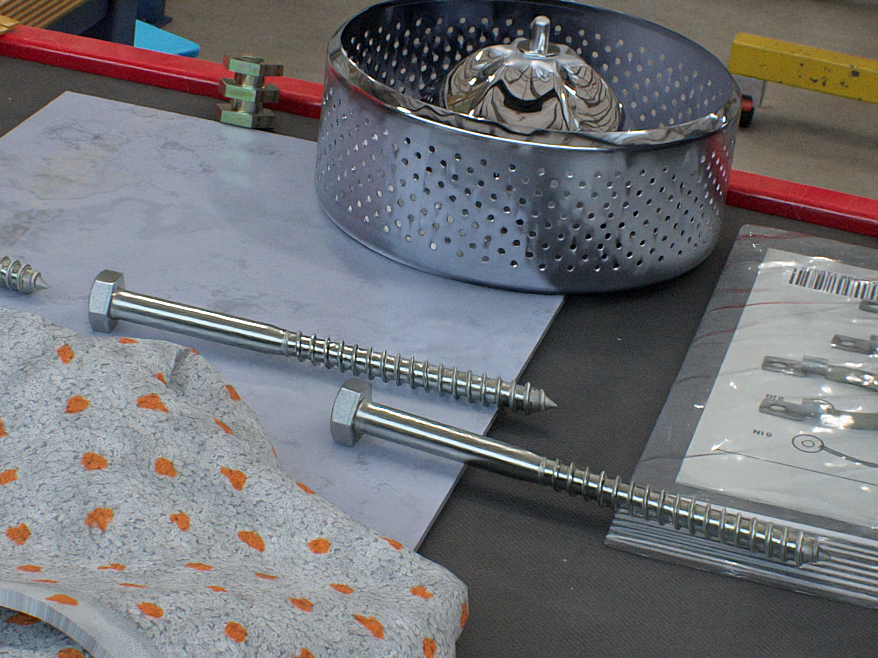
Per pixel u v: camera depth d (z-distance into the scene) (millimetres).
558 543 651
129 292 728
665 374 760
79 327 731
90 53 960
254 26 4396
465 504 665
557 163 774
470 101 820
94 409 569
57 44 964
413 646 542
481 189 780
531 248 787
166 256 789
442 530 650
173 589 513
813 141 4185
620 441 713
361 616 538
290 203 846
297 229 824
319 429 688
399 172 792
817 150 4143
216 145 890
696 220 813
